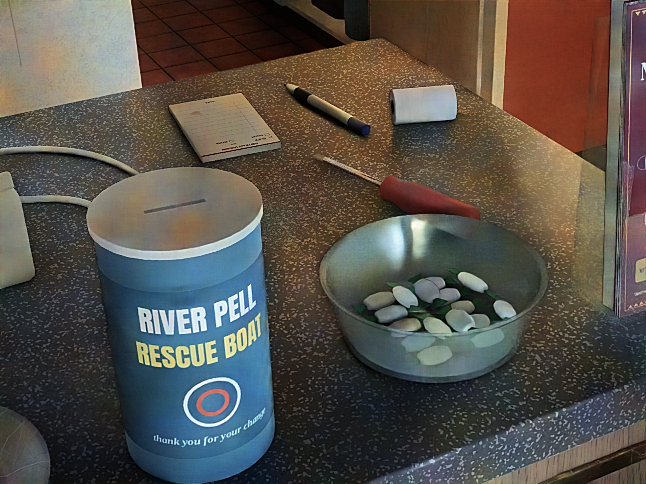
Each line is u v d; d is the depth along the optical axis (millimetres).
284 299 774
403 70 1139
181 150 991
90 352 728
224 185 592
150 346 568
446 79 1113
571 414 665
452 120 1027
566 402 666
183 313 555
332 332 738
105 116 1063
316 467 624
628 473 765
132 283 551
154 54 3798
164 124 1042
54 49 1968
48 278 810
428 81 1111
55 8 1938
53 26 1949
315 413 665
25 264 791
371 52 1187
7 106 1961
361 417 660
